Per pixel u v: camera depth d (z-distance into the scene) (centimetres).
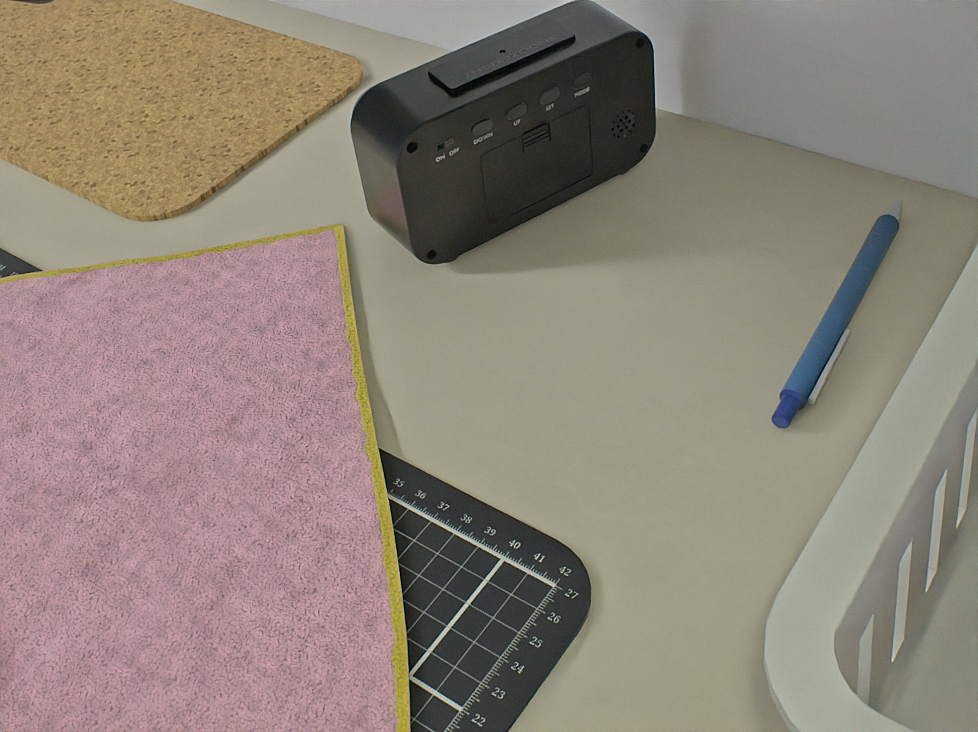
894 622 30.4
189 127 61.0
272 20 70.4
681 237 50.4
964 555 35.9
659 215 51.7
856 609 26.4
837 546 27.0
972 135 49.0
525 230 51.9
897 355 43.6
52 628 37.3
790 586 26.3
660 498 39.6
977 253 34.4
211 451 42.7
